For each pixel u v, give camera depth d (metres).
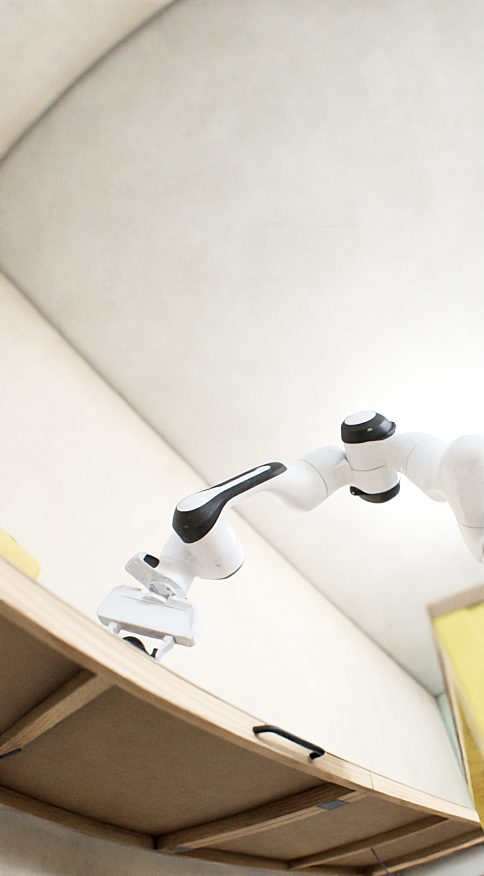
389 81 1.020
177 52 0.829
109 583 1.086
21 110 0.754
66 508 1.066
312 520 2.306
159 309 1.482
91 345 1.501
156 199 1.196
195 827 0.676
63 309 1.371
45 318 1.370
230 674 1.370
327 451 0.876
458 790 2.803
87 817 0.609
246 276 1.474
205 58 0.867
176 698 0.355
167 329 1.543
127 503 1.359
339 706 1.963
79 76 0.790
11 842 0.482
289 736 0.435
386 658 3.134
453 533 2.546
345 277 1.545
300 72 0.964
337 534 2.397
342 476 0.879
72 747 0.438
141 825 0.654
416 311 1.682
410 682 3.349
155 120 0.990
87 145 0.982
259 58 0.904
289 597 2.193
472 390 1.970
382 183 1.304
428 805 0.710
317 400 1.883
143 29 0.738
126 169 1.088
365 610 2.841
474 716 0.200
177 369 1.663
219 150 1.124
